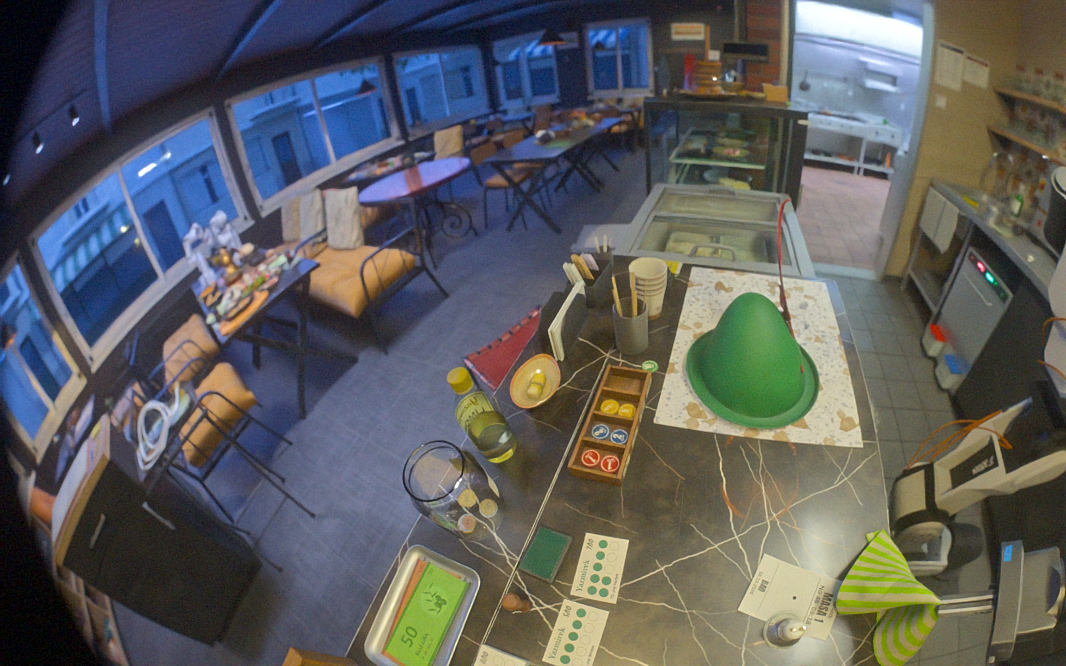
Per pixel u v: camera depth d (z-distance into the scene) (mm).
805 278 812
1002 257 1238
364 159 3989
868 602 231
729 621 291
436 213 4012
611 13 5000
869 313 2046
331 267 2020
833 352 609
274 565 798
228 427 1010
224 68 1402
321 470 1302
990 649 86
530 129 6104
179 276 1699
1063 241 322
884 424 1394
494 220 3590
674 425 521
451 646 259
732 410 524
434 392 1756
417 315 2329
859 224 3124
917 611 196
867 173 4649
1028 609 84
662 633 288
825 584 303
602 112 4646
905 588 211
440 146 4234
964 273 1343
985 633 474
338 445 1438
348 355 1876
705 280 822
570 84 6039
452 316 2293
